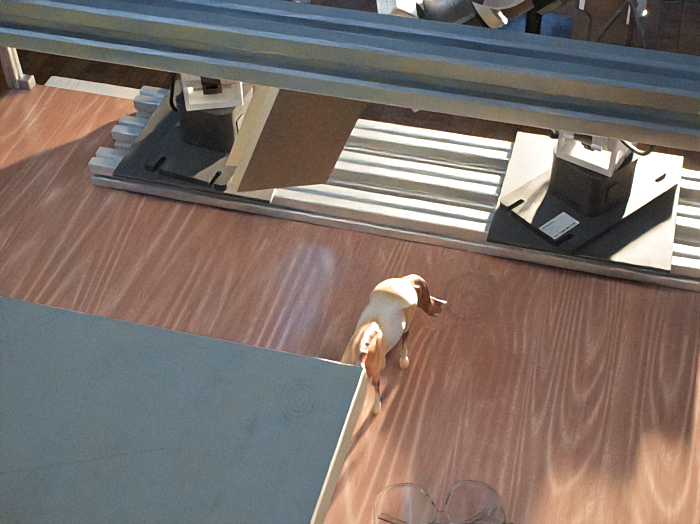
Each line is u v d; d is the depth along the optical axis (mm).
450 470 1210
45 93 1731
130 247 1475
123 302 1403
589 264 1411
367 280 1421
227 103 1485
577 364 1313
